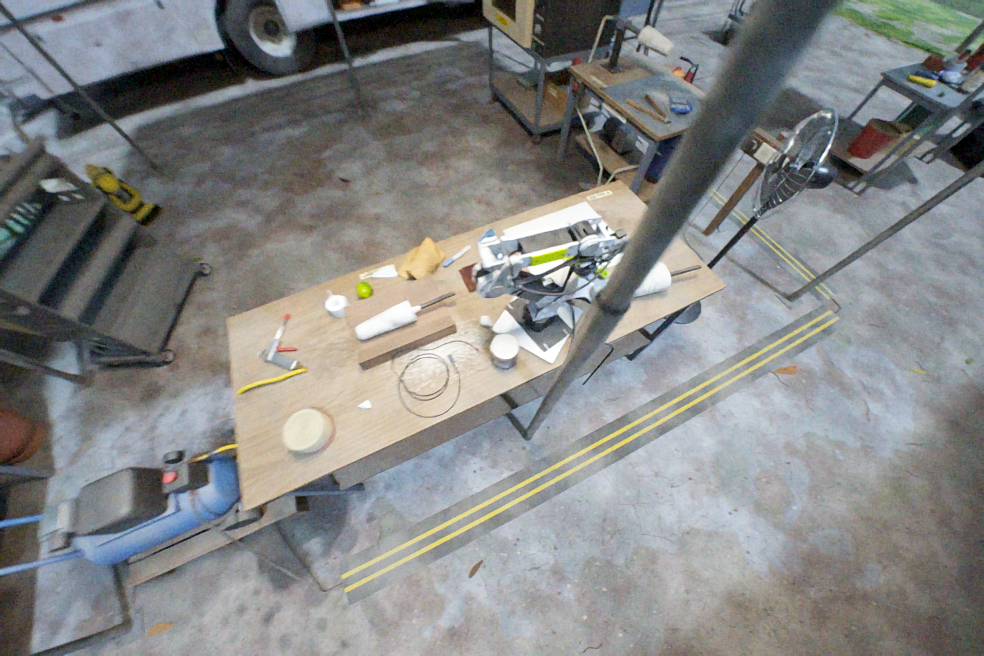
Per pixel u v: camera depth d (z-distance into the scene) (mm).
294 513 1375
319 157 2804
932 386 1743
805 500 1483
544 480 1541
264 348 1025
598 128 2974
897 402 1703
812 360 1832
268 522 1343
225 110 3256
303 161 2781
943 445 1585
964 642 1194
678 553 1395
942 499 1462
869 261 2195
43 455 1595
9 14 1669
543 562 1388
